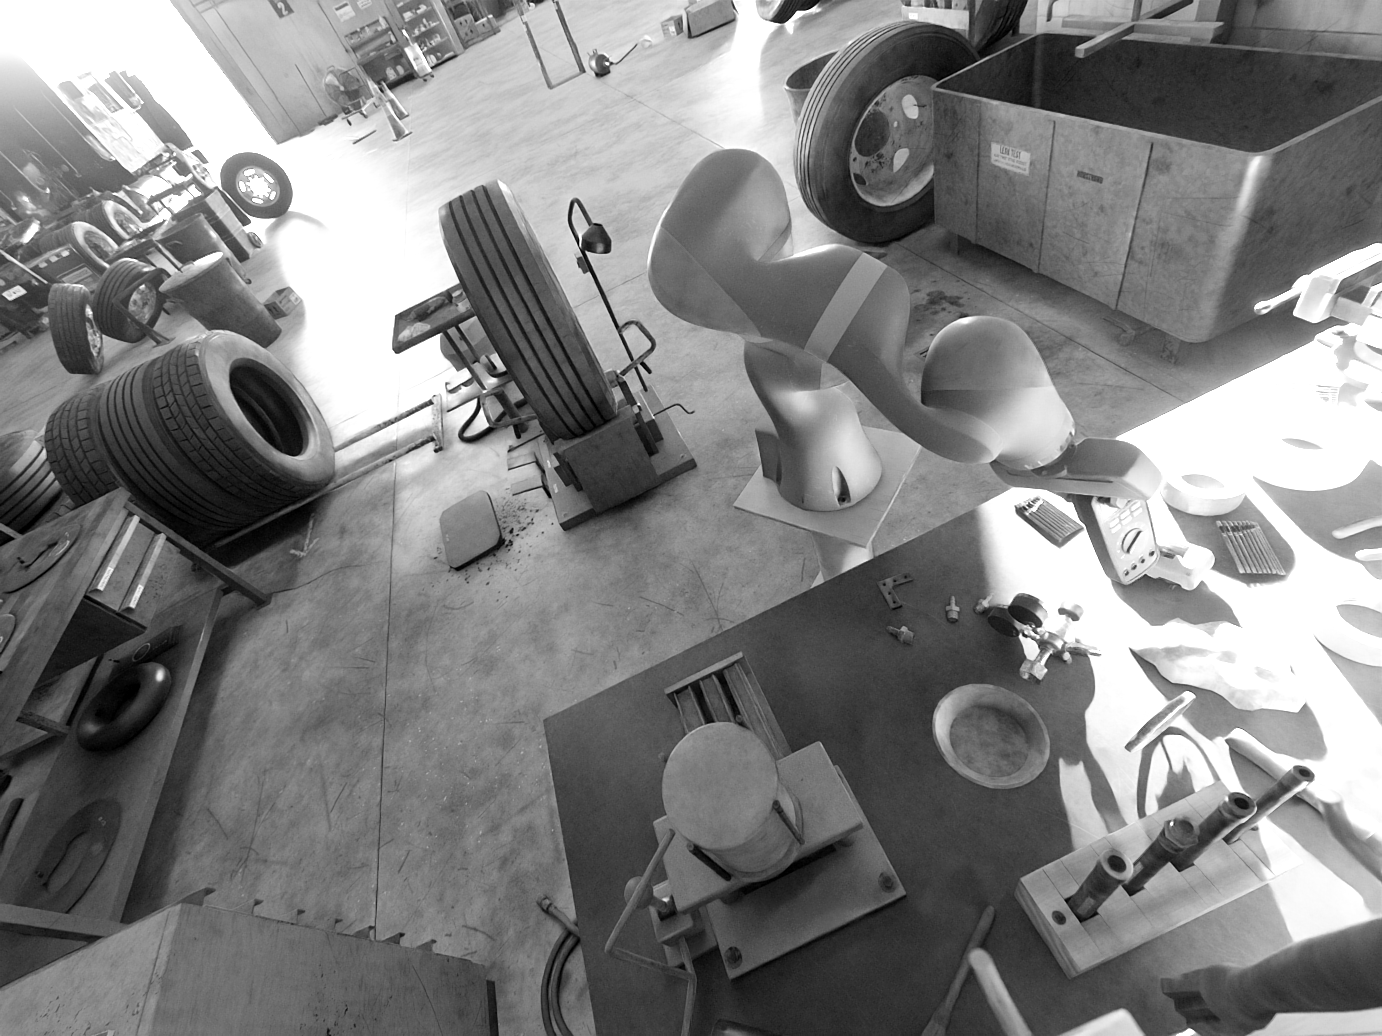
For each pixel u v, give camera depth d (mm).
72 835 2211
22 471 3339
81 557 2281
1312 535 932
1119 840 695
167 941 960
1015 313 2733
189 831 2337
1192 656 853
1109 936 646
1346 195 1846
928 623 1038
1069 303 2661
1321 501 960
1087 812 800
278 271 7752
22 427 6870
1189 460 1037
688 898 675
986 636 992
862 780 912
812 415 1218
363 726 2397
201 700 2814
